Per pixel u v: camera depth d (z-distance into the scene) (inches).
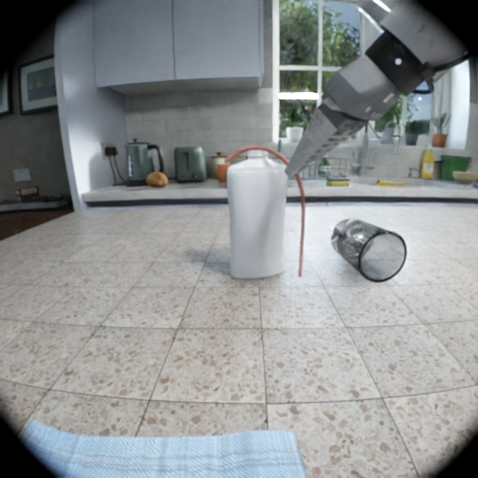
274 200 14.03
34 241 23.01
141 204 49.24
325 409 7.22
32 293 13.70
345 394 7.67
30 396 7.28
